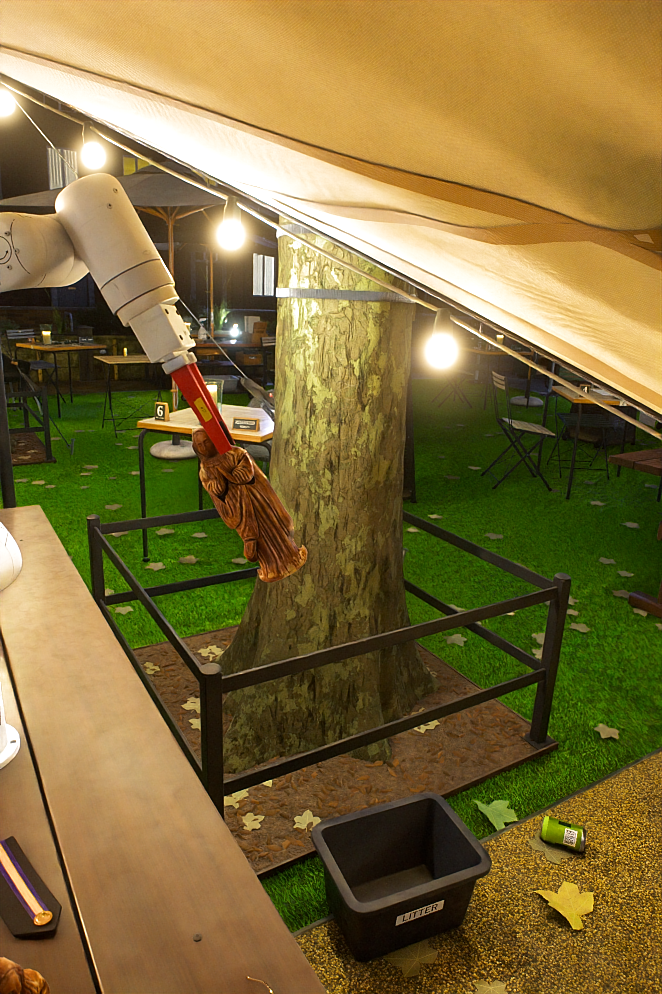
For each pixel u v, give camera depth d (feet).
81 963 2.183
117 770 3.085
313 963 4.802
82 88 3.993
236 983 2.141
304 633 6.863
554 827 5.890
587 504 16.083
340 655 5.479
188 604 10.300
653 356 3.343
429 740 7.260
